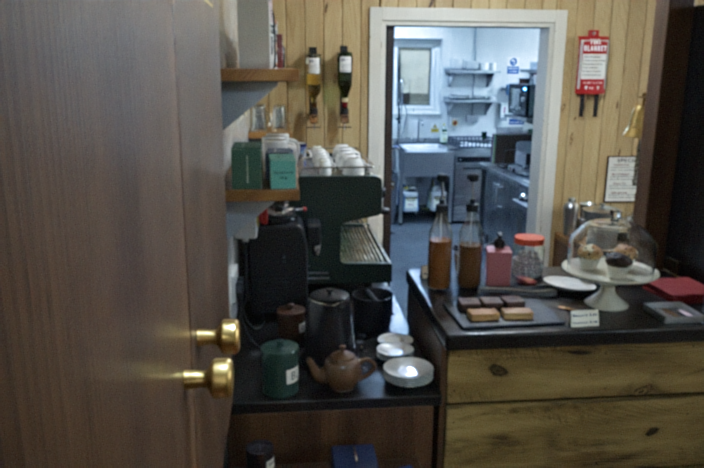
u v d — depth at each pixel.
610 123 3.771
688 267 2.315
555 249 3.872
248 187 1.738
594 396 1.995
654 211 2.382
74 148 0.213
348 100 3.595
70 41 0.210
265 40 1.686
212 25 0.645
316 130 3.615
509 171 6.152
